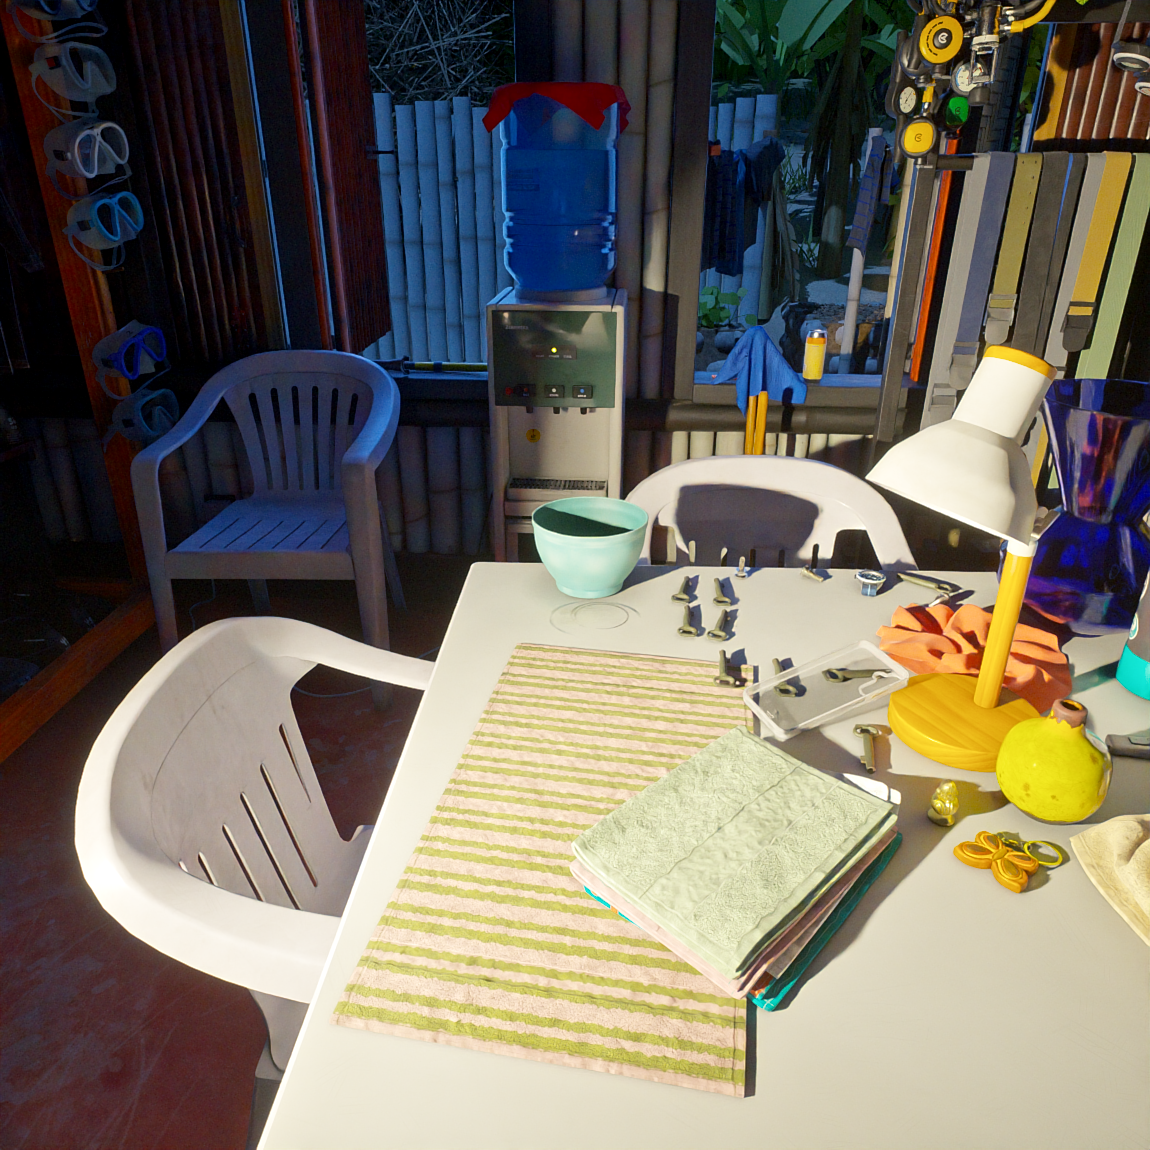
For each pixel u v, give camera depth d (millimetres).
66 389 2539
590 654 1080
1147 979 655
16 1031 1420
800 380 2359
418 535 2718
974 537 2587
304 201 2327
